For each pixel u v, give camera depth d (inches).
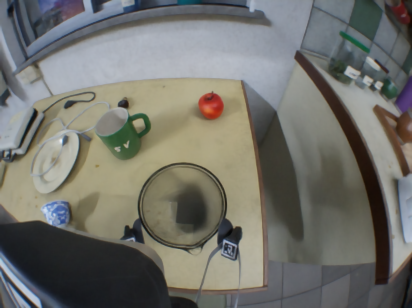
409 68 7.96
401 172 5.77
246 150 13.90
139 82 20.03
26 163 12.50
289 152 19.88
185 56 17.73
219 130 15.12
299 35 13.55
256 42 15.49
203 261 9.04
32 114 14.11
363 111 9.25
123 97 17.37
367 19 7.38
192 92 18.39
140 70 19.24
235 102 17.45
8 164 12.08
